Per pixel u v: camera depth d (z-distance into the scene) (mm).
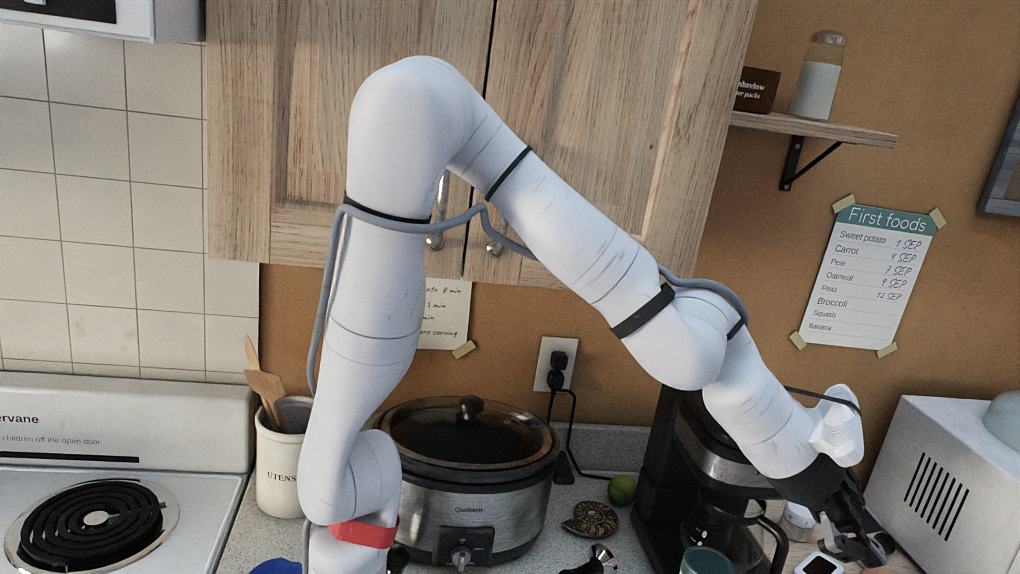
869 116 1179
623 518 1226
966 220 1278
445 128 529
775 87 978
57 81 989
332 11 713
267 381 995
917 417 1312
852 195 1223
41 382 1108
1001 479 1122
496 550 1040
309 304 1172
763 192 1205
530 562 1088
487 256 832
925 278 1313
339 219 573
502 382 1275
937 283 1321
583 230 574
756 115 955
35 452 1126
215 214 772
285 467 1066
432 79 522
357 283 600
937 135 1208
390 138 530
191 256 1107
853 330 1329
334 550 772
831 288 1288
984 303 1352
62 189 1044
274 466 1068
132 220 1074
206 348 1167
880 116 1181
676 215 844
